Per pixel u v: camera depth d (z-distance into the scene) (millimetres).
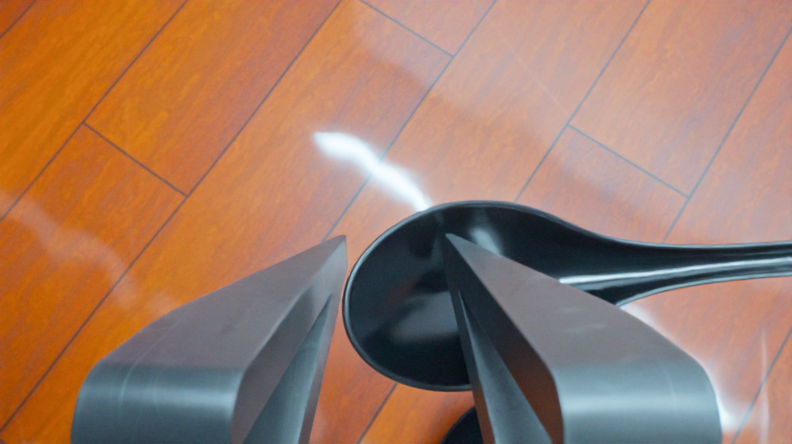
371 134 320
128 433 69
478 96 324
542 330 84
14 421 288
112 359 74
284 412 108
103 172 317
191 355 76
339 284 138
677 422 69
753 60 327
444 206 134
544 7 336
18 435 287
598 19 334
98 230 309
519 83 326
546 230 154
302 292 101
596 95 324
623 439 69
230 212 311
